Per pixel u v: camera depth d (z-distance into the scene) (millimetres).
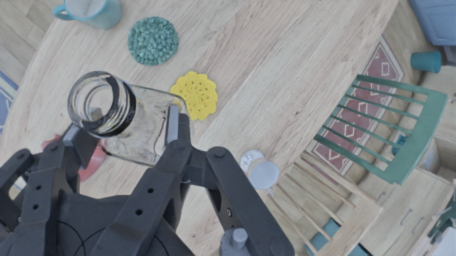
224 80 430
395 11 1325
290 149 508
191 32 392
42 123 364
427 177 1085
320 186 1542
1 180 58
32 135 363
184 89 411
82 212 58
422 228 924
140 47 373
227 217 75
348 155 670
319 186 1539
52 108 363
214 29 400
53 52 337
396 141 1523
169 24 369
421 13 1274
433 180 1031
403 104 1579
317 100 491
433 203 947
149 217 56
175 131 103
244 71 435
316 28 445
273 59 442
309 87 478
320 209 1616
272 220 64
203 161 93
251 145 481
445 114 1154
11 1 758
